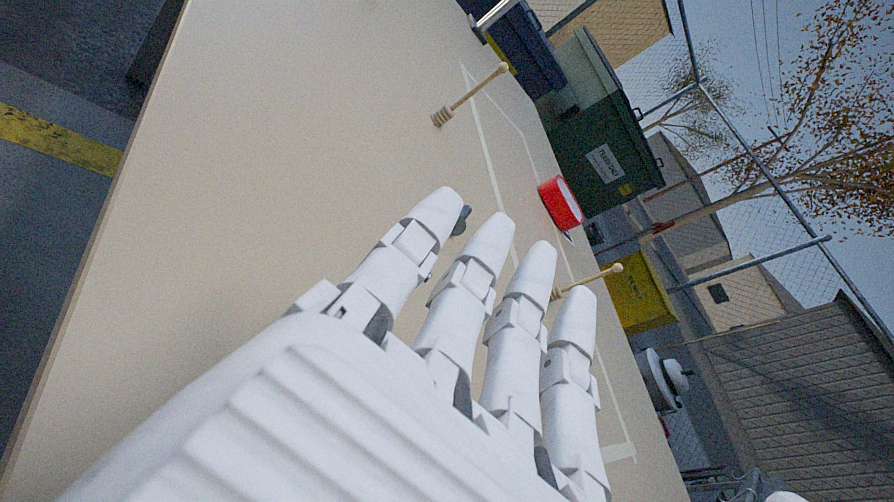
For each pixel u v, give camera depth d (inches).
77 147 31.39
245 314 7.27
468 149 21.40
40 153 29.28
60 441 4.73
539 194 30.19
